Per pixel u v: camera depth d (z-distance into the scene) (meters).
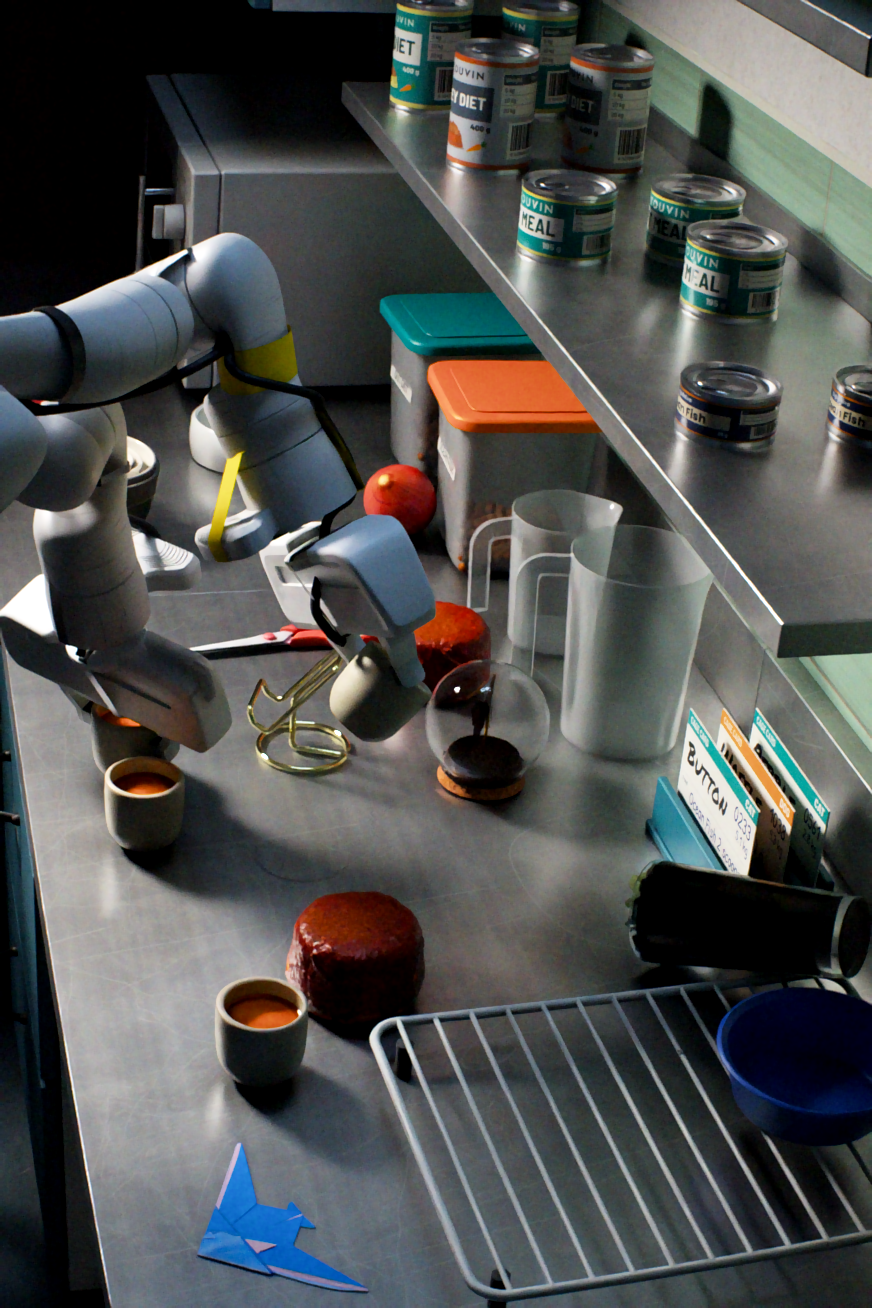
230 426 1.482
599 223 1.645
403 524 2.096
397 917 1.467
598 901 1.608
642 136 1.887
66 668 1.651
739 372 1.387
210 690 1.578
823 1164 1.313
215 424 1.492
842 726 1.686
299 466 1.485
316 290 2.376
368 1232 1.277
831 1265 1.275
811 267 1.698
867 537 1.253
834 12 1.038
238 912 1.561
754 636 1.813
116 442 1.505
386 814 1.692
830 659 1.721
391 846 1.653
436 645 1.824
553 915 1.588
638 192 1.859
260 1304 1.215
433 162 1.891
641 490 2.067
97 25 3.880
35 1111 2.275
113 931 1.527
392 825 1.679
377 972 1.431
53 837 1.626
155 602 1.975
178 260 1.463
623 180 1.889
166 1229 1.264
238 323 1.447
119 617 1.564
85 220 4.061
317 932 1.446
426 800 1.715
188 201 2.313
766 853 1.577
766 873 1.579
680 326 1.552
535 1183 1.328
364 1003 1.437
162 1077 1.390
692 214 1.654
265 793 1.705
